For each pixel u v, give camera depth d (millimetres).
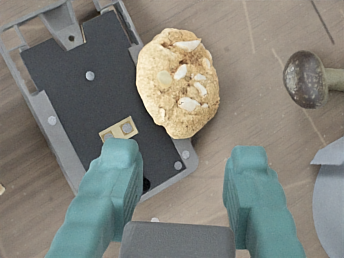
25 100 356
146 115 374
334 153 405
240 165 269
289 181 421
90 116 361
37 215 379
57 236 230
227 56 409
